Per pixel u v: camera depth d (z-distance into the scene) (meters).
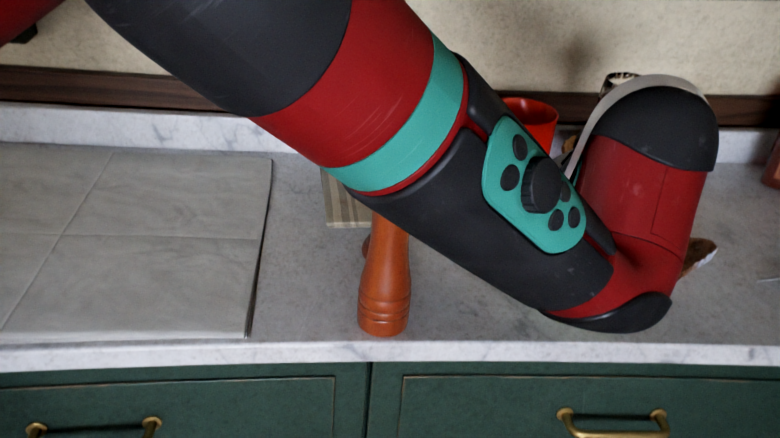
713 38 1.226
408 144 0.335
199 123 1.169
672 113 0.550
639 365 0.903
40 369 0.789
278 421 0.890
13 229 0.950
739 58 1.250
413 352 0.831
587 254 0.443
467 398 0.902
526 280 0.439
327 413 0.892
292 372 0.857
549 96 1.228
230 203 1.045
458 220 0.378
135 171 1.100
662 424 0.925
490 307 0.892
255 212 1.031
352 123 0.316
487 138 0.370
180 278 0.885
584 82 1.243
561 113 1.246
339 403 0.891
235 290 0.872
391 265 0.782
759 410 0.954
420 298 0.896
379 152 0.333
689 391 0.927
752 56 1.250
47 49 1.133
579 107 1.244
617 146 0.562
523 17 1.173
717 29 1.219
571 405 0.924
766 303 0.950
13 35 0.480
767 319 0.922
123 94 1.157
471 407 0.910
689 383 0.920
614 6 1.180
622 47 1.217
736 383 0.926
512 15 1.170
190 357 0.802
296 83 0.291
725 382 0.924
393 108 0.320
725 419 0.958
